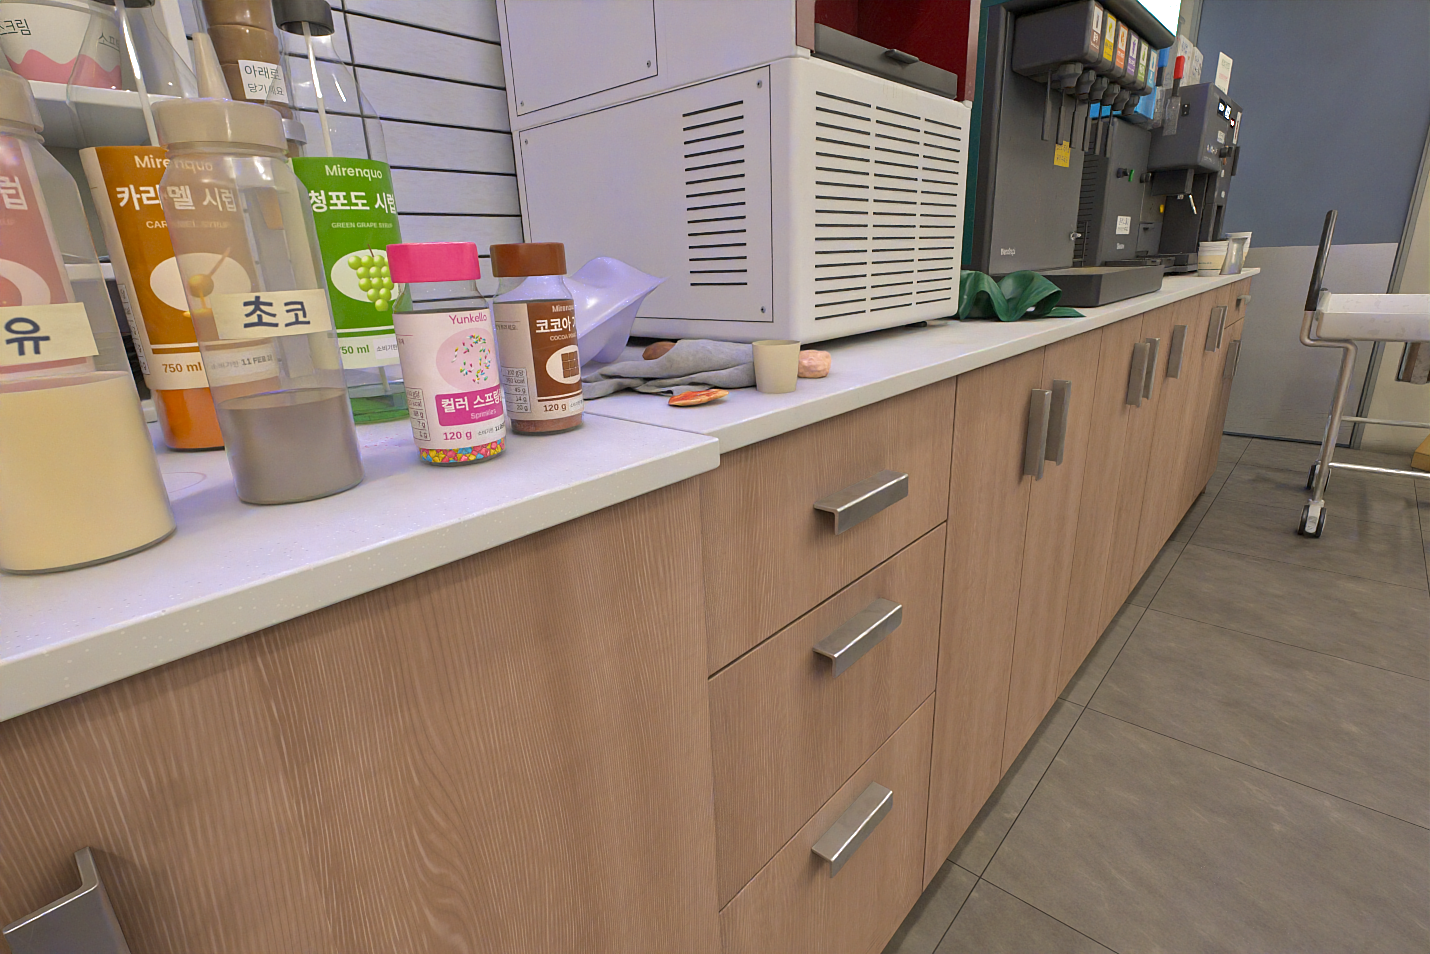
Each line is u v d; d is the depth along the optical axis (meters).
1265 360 3.555
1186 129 2.144
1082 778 1.378
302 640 0.296
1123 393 1.416
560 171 0.941
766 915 0.685
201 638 0.251
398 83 0.895
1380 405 3.302
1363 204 3.179
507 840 0.399
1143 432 1.635
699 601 0.490
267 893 0.304
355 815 0.328
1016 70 1.246
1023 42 1.223
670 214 0.827
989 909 1.113
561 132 0.920
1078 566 1.392
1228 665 1.723
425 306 0.971
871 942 0.910
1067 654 1.457
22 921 0.224
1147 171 2.261
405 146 0.914
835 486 0.639
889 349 0.817
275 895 0.307
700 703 0.512
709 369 0.599
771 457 0.557
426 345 0.377
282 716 0.296
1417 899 1.100
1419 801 1.289
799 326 0.753
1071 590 1.384
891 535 0.742
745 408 0.528
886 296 0.876
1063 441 1.067
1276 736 1.472
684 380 0.595
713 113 0.750
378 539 0.298
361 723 0.322
